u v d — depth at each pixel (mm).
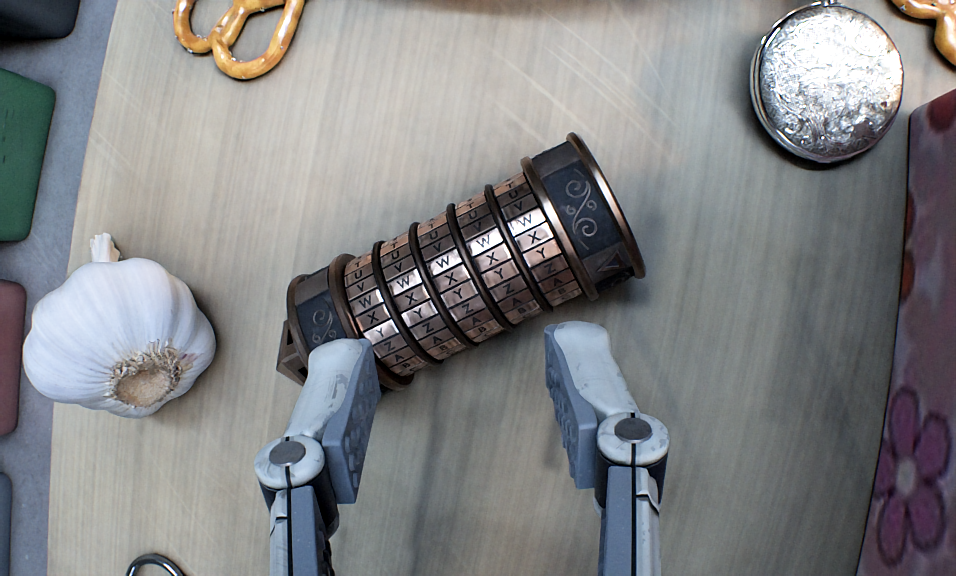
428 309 165
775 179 179
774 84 164
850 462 176
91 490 240
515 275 161
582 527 196
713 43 182
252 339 219
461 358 203
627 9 187
